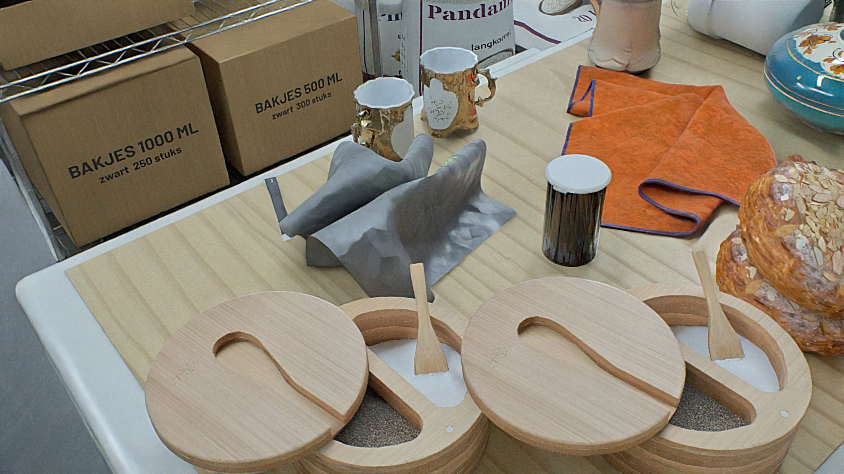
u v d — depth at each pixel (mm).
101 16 1597
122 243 686
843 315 523
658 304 535
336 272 642
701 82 868
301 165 772
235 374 475
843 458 490
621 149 757
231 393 463
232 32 1902
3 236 852
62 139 1634
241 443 435
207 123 1833
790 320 544
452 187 646
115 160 1733
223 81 1810
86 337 597
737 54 917
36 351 907
